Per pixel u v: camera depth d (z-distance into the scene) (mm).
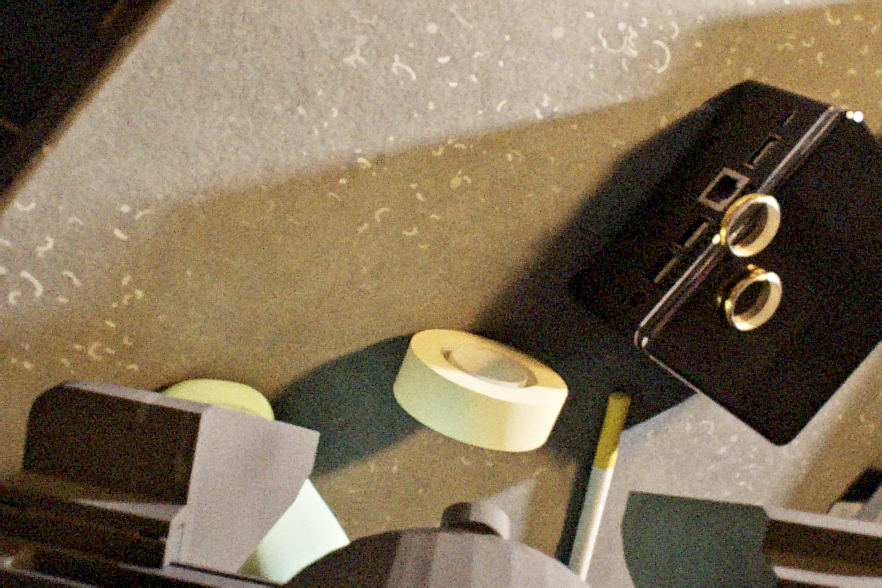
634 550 212
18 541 150
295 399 336
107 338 297
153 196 285
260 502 197
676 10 338
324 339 331
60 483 158
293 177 302
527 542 420
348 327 334
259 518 198
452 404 308
